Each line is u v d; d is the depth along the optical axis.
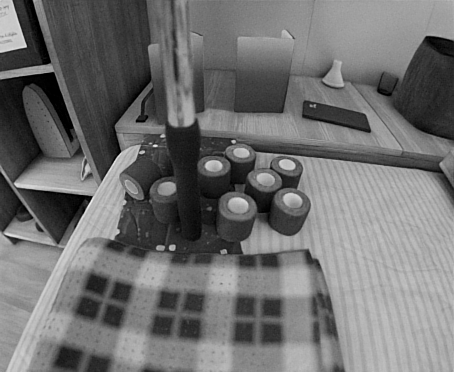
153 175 0.394
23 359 0.229
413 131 0.540
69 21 0.375
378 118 0.580
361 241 0.341
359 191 0.416
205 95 0.658
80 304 0.250
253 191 0.363
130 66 0.658
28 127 0.699
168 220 0.368
